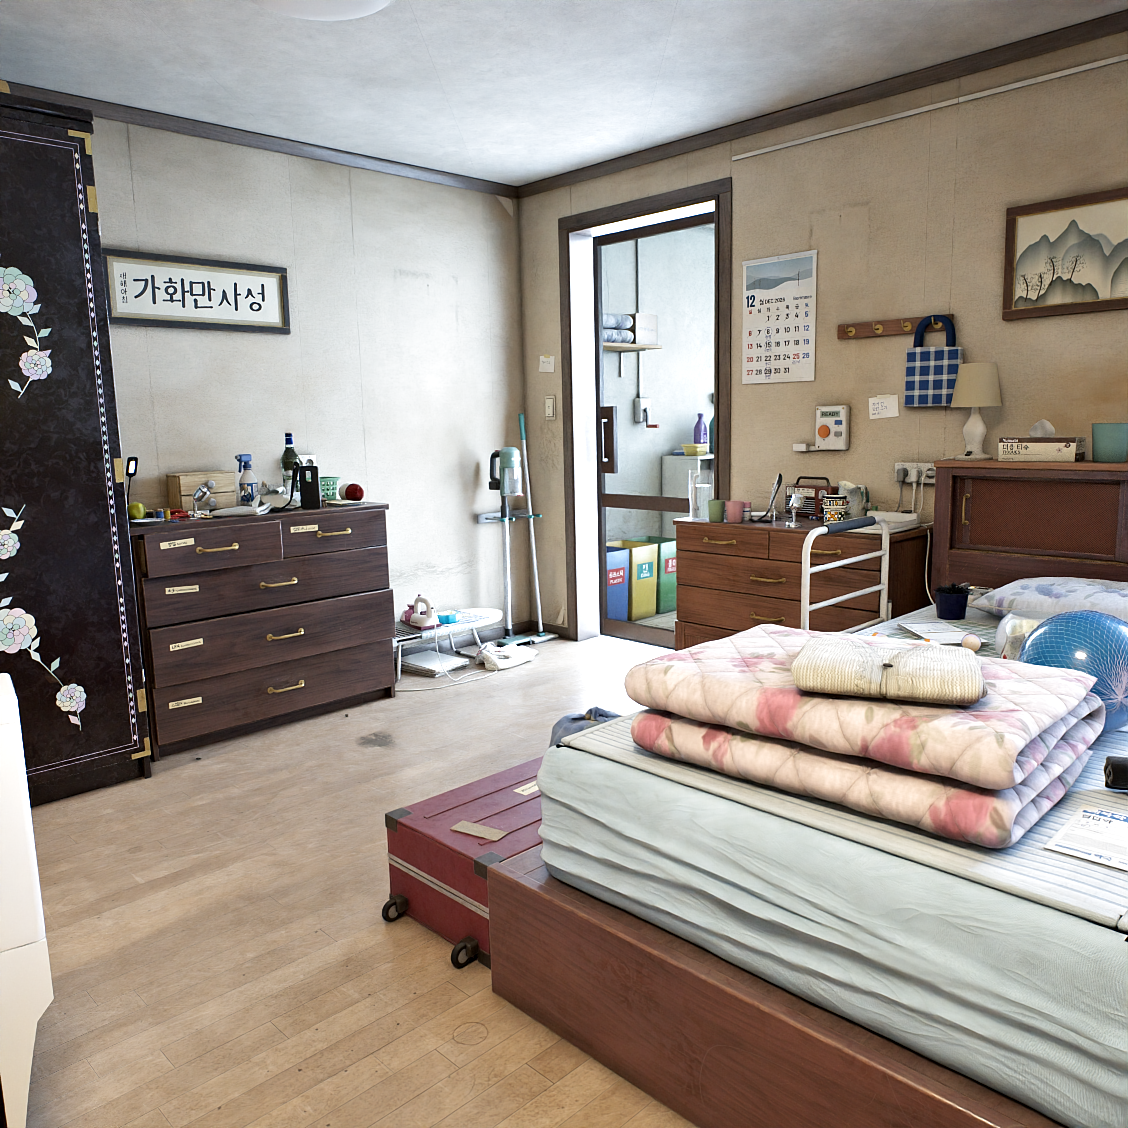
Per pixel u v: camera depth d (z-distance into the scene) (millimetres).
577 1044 1699
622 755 1670
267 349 3833
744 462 3921
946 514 3090
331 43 2828
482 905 1945
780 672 1593
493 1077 1632
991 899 1182
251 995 1883
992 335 3141
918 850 1284
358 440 4176
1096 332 2917
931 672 1380
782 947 1394
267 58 2932
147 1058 1703
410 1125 1526
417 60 2977
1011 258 3047
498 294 4662
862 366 3489
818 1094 1324
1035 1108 1160
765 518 3614
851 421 3549
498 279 4653
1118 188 2807
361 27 2718
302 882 2341
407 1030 1764
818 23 2767
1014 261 3044
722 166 3815
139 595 3116
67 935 2123
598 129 3739
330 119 3536
